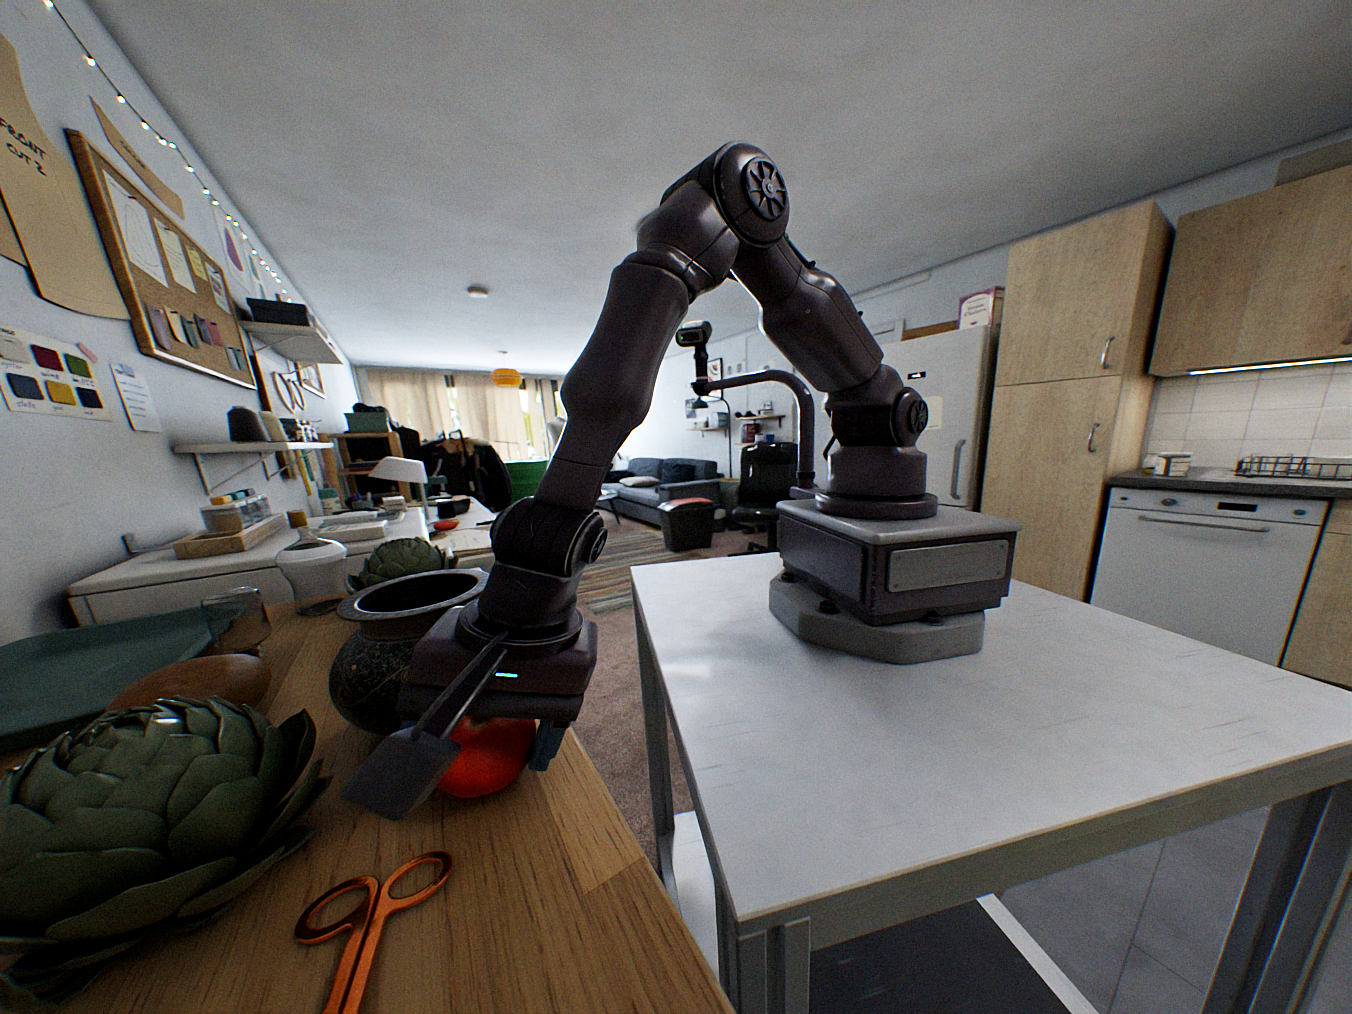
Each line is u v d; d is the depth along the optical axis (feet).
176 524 2.586
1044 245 5.228
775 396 11.874
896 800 0.824
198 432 3.097
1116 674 1.209
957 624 1.311
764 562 2.361
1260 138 4.567
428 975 0.544
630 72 3.475
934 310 8.076
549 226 5.940
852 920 0.699
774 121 4.077
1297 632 4.166
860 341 1.160
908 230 6.424
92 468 2.005
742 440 12.722
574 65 3.393
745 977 0.662
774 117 4.025
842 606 1.474
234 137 4.050
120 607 1.729
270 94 3.572
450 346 13.117
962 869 0.724
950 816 0.786
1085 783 0.848
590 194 5.194
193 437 3.009
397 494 7.917
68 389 1.947
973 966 1.759
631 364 0.714
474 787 0.748
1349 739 0.939
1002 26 3.183
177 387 2.933
